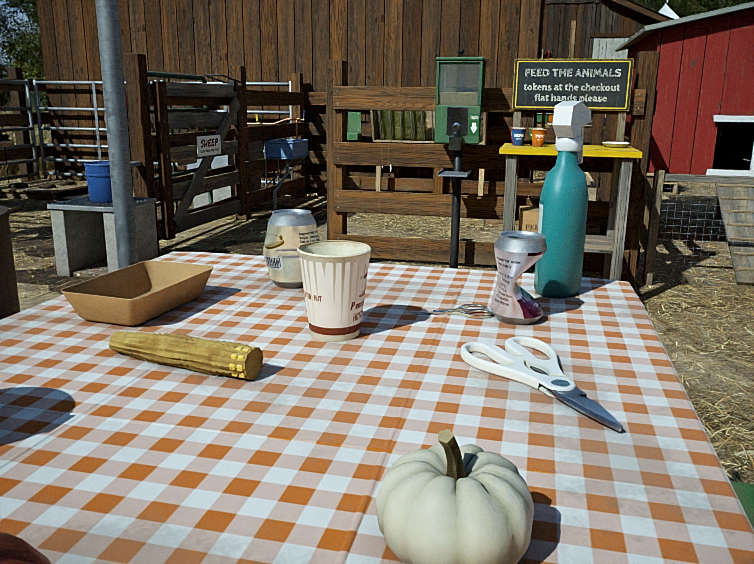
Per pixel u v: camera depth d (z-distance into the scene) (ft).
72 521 1.401
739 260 13.334
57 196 23.454
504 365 2.162
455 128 11.627
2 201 21.332
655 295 12.225
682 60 14.861
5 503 1.460
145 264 3.073
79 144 25.581
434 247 13.098
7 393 1.999
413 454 1.340
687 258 15.179
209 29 23.676
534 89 11.861
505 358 2.229
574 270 3.015
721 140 20.348
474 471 1.296
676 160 15.370
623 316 2.789
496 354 2.269
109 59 4.435
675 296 12.177
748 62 14.582
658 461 1.663
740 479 6.260
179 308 2.825
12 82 24.396
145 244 13.392
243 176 17.909
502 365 2.162
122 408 1.912
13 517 1.412
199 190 15.943
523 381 2.102
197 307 2.842
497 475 1.273
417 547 1.189
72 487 1.523
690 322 10.739
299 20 22.889
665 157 15.407
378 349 2.387
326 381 2.111
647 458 1.676
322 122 23.547
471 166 12.571
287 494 1.505
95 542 1.336
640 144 11.896
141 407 1.919
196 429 1.794
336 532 1.375
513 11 21.306
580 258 3.036
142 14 24.100
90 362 2.240
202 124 15.839
